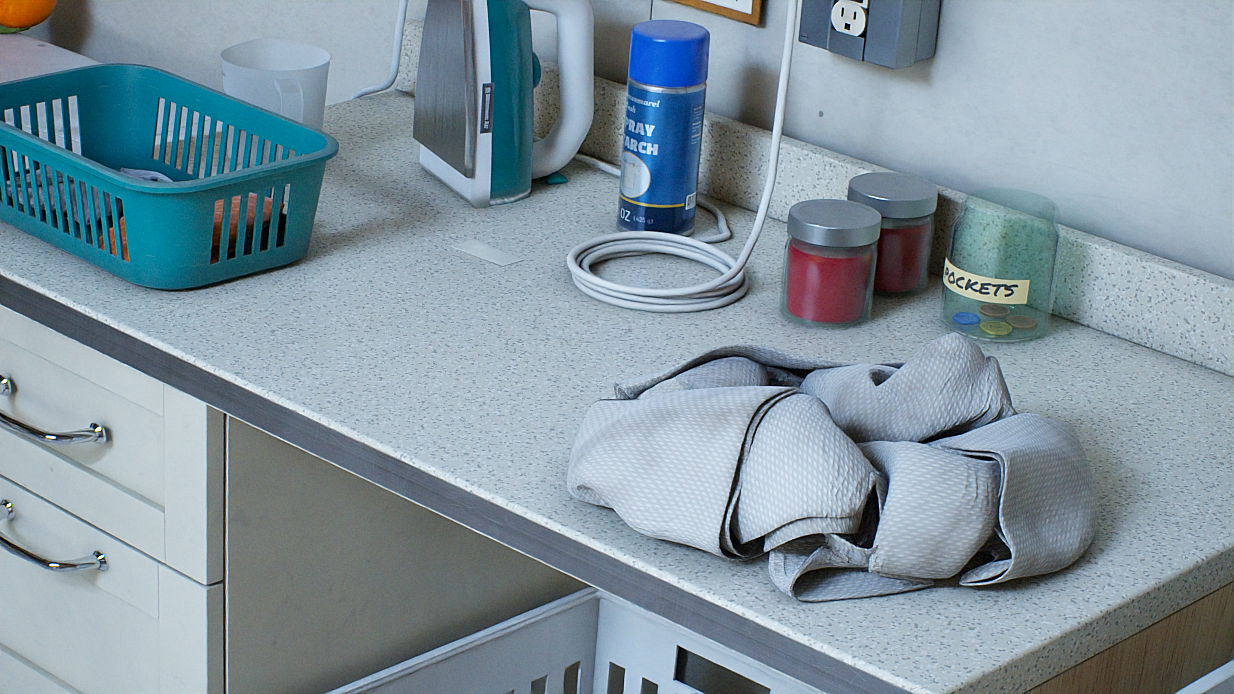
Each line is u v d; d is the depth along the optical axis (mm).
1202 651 1908
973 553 1775
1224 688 1779
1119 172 2213
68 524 2326
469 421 2002
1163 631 1852
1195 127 2151
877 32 2269
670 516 1801
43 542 2362
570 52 2447
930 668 1695
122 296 2189
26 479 2352
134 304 2174
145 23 3028
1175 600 1846
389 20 2754
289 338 2127
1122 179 2213
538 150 2478
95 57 3109
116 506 2267
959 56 2289
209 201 2167
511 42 2390
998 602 1781
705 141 2464
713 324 2200
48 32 3159
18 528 2384
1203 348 2164
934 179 2345
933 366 1882
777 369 2020
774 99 2441
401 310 2192
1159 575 1828
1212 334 2155
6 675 2474
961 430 1886
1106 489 1950
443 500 1925
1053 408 2080
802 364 1978
